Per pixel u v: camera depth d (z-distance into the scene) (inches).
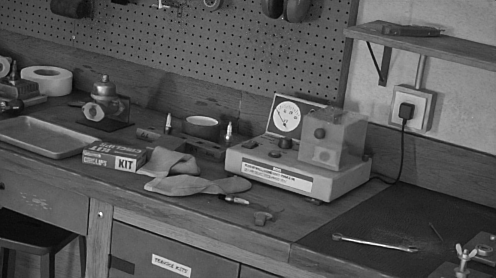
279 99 111.92
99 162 105.30
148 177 104.13
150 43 122.05
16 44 133.26
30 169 105.51
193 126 114.57
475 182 108.03
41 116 118.53
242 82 117.43
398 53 109.58
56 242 116.82
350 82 113.25
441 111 109.04
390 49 109.61
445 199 108.59
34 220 121.78
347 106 114.23
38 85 123.01
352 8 108.91
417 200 107.26
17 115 117.89
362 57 111.73
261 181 105.51
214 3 113.83
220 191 101.40
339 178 102.80
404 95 107.99
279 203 101.72
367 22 110.31
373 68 111.46
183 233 99.61
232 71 117.67
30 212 108.49
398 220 101.38
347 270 90.63
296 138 111.22
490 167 106.77
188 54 119.90
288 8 107.68
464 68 106.48
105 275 105.77
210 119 117.76
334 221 99.13
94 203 103.86
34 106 121.78
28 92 121.99
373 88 112.12
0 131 111.53
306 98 114.04
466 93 107.13
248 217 97.40
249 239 94.75
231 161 106.57
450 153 108.51
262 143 109.27
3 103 117.56
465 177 108.43
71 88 128.76
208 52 118.51
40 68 129.45
